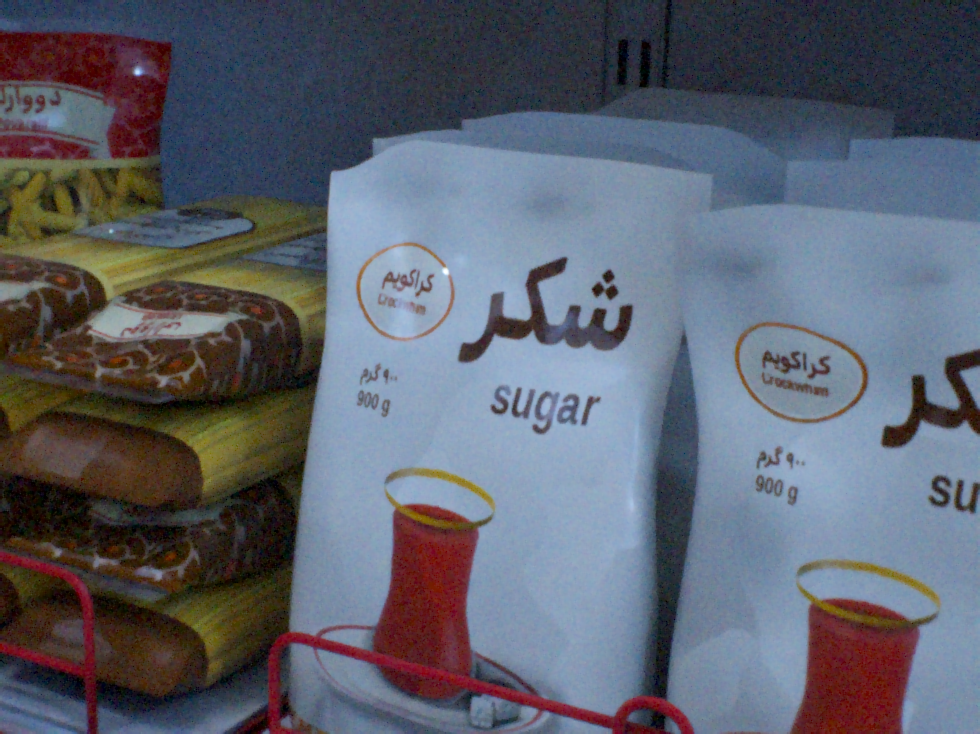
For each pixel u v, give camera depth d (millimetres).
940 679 489
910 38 784
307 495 595
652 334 545
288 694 621
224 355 632
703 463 522
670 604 604
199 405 658
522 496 547
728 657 521
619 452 540
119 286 720
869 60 795
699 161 638
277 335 660
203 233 786
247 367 644
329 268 599
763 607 513
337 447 583
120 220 810
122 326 661
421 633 569
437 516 561
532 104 883
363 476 576
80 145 880
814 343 492
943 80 781
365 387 578
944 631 487
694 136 637
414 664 555
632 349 545
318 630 592
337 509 582
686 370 587
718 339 514
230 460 644
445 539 560
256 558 673
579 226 557
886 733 498
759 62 821
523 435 547
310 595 594
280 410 674
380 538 573
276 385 688
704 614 528
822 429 499
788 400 504
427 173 584
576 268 557
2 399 675
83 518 680
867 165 572
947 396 479
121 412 650
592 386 546
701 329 515
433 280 578
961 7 771
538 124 661
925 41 781
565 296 556
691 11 831
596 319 551
